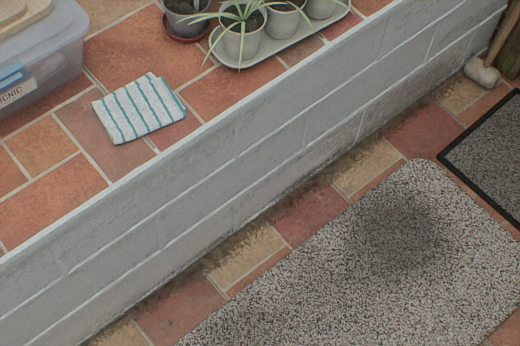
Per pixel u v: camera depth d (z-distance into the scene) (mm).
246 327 1987
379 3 1739
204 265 2071
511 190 2228
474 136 2314
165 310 2005
